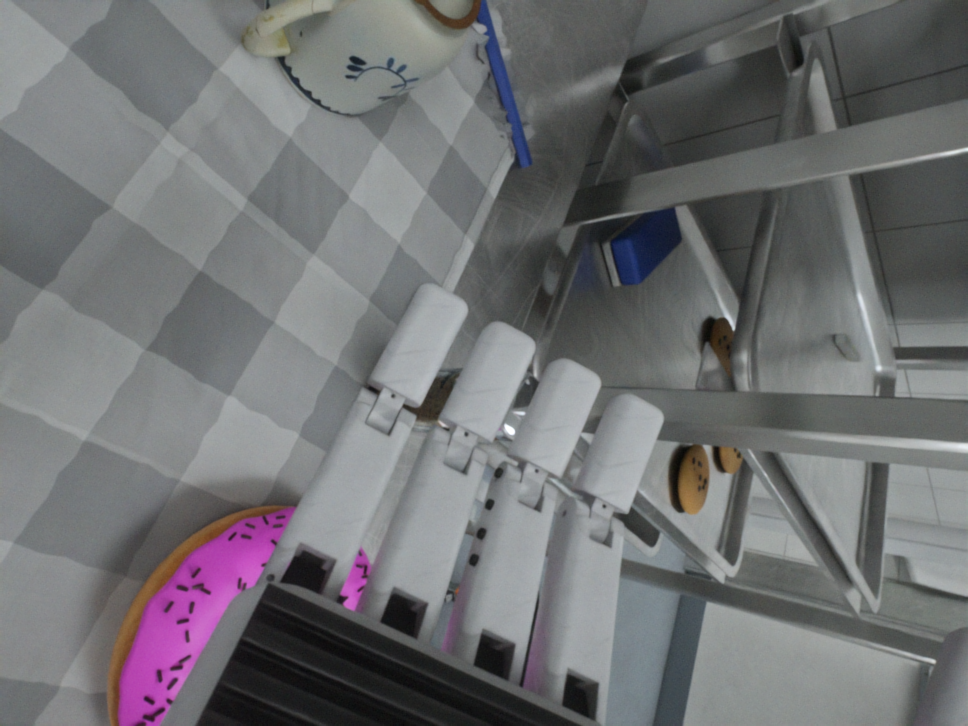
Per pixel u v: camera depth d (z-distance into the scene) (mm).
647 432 149
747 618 2480
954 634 127
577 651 120
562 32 420
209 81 232
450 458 137
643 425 149
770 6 465
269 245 251
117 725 188
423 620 111
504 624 117
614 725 2236
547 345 439
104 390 205
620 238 522
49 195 193
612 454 146
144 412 215
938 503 1231
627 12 493
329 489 118
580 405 146
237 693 74
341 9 217
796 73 441
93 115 202
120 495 209
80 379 199
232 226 239
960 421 239
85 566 201
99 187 204
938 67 511
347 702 81
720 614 2550
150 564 216
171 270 221
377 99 260
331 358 274
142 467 214
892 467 1168
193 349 228
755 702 2310
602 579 133
